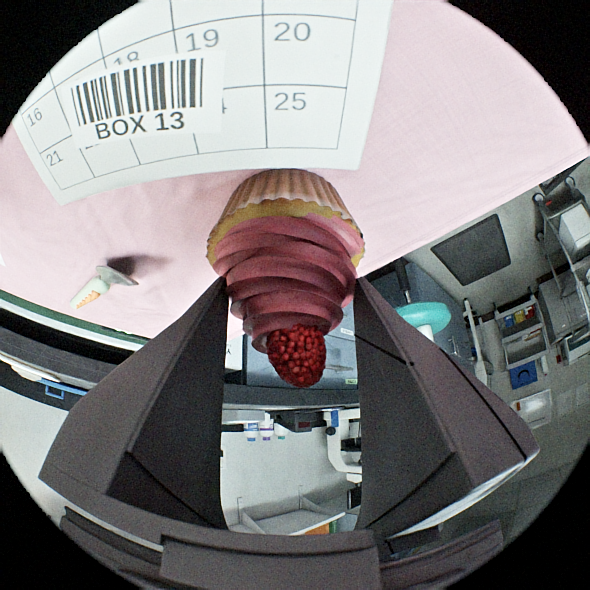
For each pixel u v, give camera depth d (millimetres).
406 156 89
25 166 60
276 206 79
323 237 84
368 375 77
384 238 139
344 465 1034
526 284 2072
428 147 83
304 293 81
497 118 61
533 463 1562
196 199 108
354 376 709
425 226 129
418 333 61
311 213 80
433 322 923
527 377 1918
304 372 77
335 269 86
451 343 1555
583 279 827
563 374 1686
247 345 519
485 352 2723
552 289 1710
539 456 1537
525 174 82
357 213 121
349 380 688
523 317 2297
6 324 276
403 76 57
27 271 137
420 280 1474
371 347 75
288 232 79
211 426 72
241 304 93
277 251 83
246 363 503
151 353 53
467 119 66
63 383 501
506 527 897
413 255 1621
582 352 1267
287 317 82
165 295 192
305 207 79
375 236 138
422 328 927
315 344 81
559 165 67
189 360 59
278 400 486
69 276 154
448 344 1490
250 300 87
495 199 103
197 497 53
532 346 2183
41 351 231
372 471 66
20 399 453
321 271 82
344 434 1143
